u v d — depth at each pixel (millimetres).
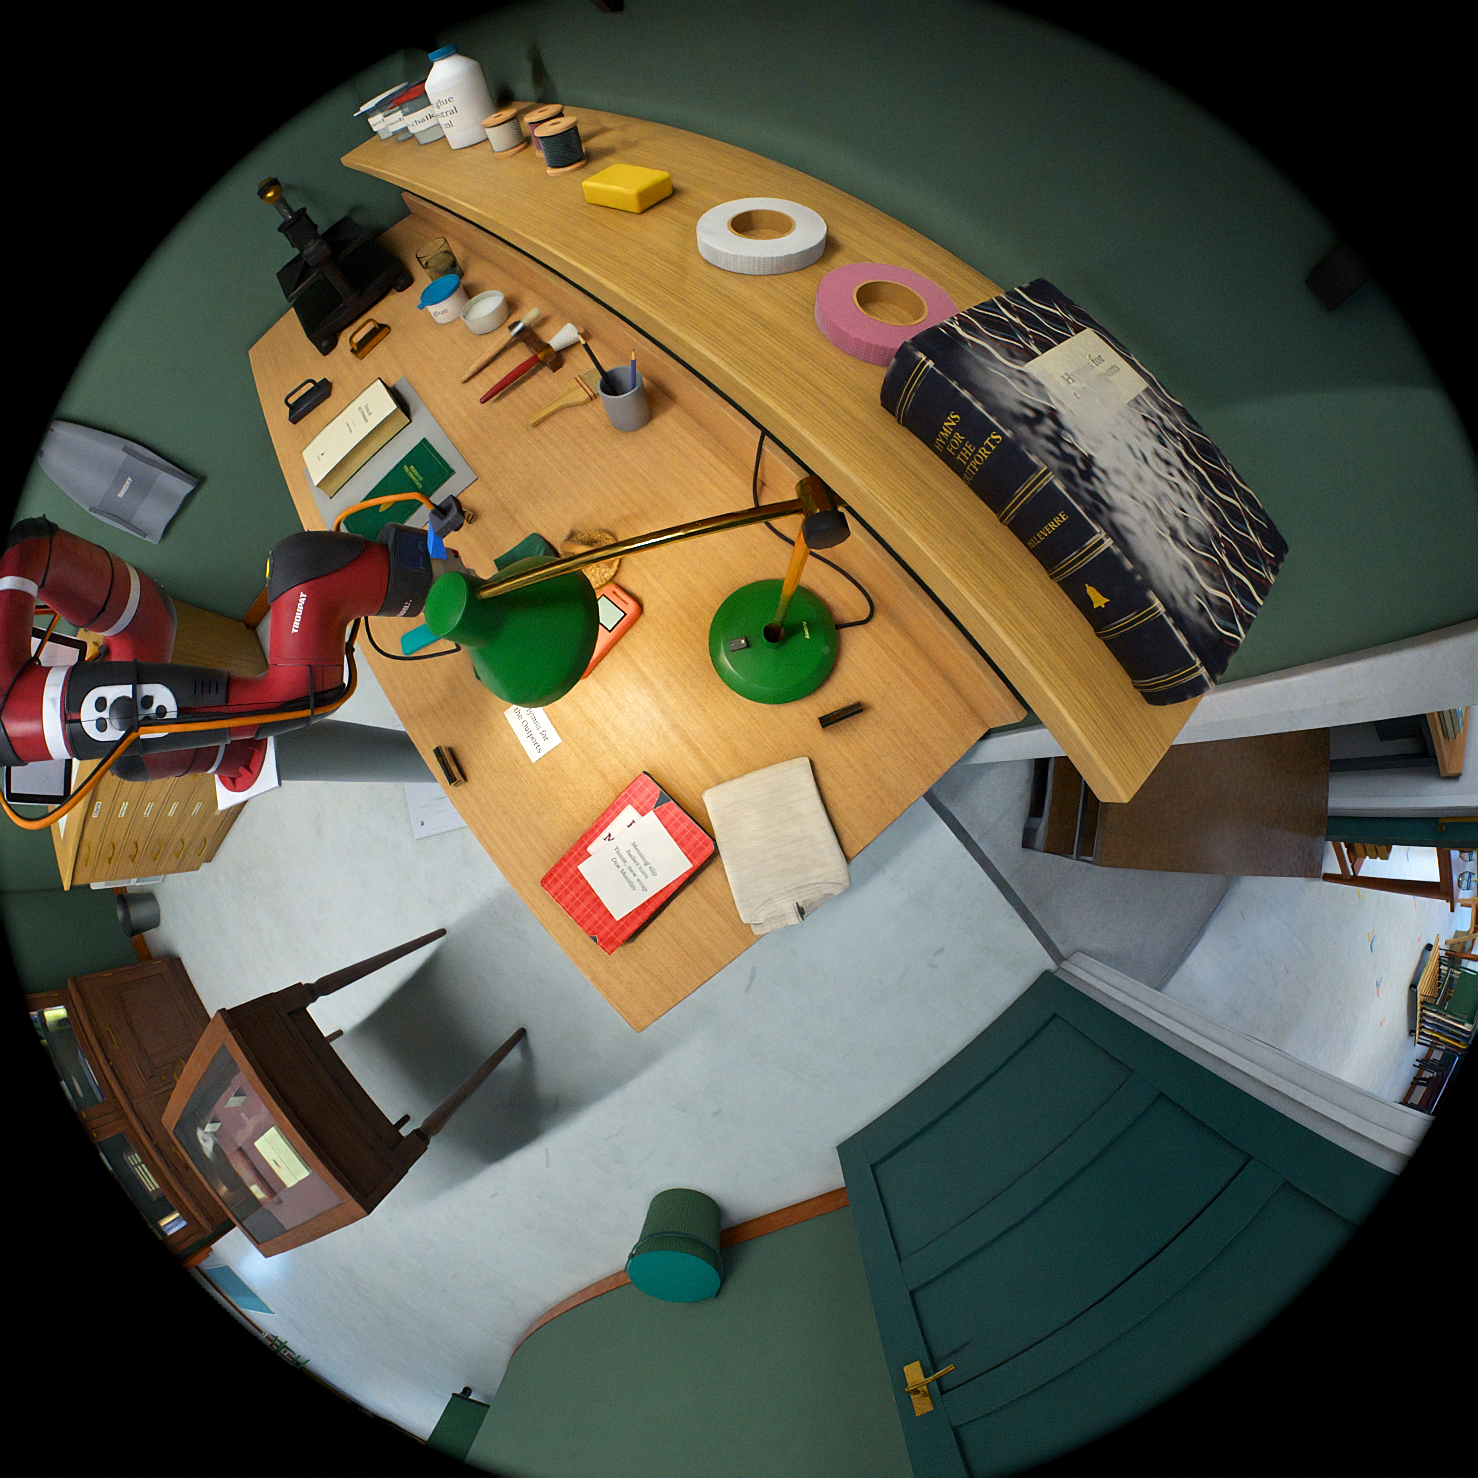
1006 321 177
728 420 638
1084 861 1189
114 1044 776
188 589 1188
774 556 702
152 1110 773
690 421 723
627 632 692
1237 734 307
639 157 250
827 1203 1377
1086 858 1544
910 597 613
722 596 696
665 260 234
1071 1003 1274
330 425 680
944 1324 606
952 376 174
